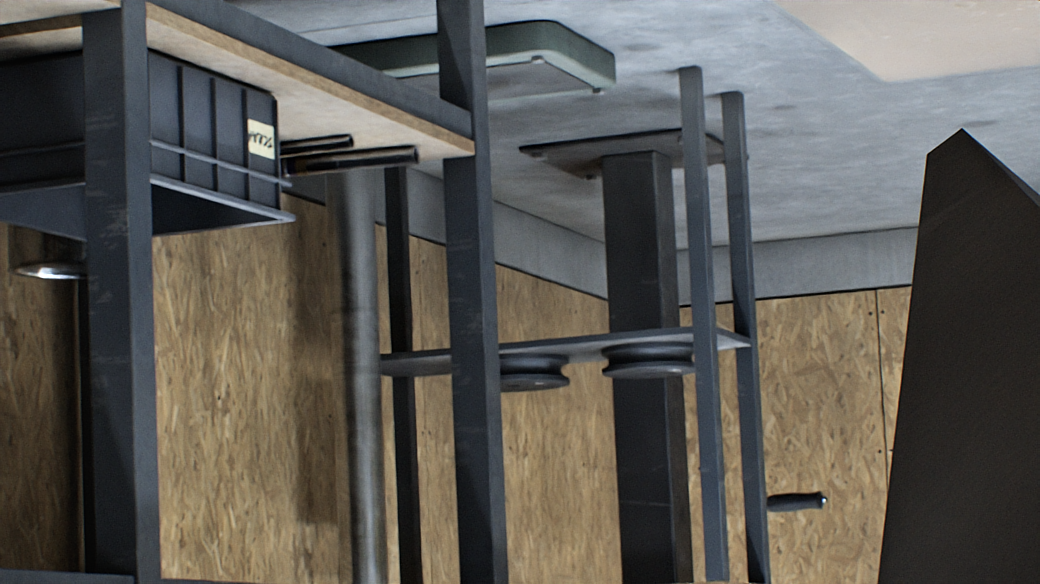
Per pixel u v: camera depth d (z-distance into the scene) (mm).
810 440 6338
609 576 6173
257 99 3453
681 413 5266
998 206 91
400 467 4979
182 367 4477
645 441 5204
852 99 4953
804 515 6324
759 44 4510
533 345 4684
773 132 5210
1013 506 74
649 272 5237
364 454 4432
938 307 88
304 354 4884
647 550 5180
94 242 3041
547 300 5978
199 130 3318
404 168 5059
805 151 5402
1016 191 91
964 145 98
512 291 5800
